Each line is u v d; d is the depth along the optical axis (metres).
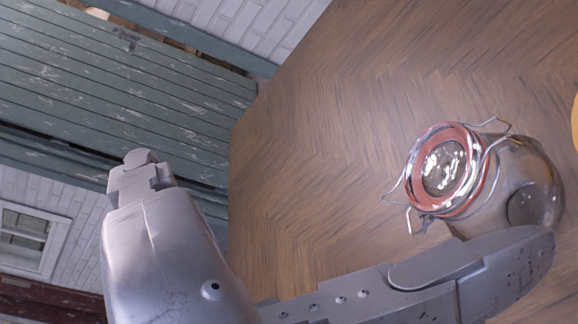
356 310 0.116
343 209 0.562
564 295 0.292
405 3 0.575
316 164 0.651
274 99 0.857
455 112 0.444
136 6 1.364
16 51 2.208
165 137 2.488
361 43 0.643
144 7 1.373
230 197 0.900
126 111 2.429
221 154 2.658
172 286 0.110
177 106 2.666
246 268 0.744
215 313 0.105
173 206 0.138
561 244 0.307
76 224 2.503
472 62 0.442
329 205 0.591
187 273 0.113
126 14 1.385
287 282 0.622
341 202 0.570
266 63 1.590
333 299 0.123
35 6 2.441
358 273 0.131
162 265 0.115
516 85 0.385
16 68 2.157
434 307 0.113
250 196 0.818
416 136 0.485
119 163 2.283
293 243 0.640
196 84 2.863
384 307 0.114
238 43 1.535
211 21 1.454
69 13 2.567
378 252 0.482
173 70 2.819
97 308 4.316
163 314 0.104
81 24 2.577
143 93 2.569
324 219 0.591
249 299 0.116
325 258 0.563
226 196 2.570
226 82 3.040
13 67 2.149
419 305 0.112
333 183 0.599
